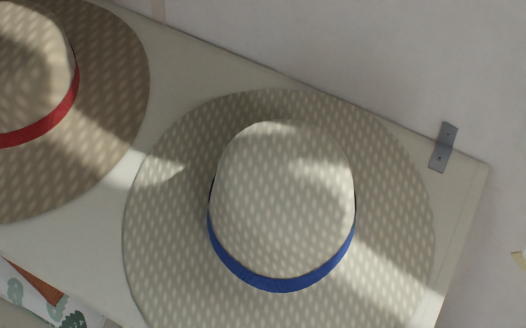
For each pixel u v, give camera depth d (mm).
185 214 1020
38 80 1027
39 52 1034
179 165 1067
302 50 1120
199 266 980
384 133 1111
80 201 1045
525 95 976
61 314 1230
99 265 995
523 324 1313
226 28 1163
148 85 1149
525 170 1065
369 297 967
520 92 977
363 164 1070
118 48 1181
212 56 1185
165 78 1160
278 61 1160
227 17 1146
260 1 1092
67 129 1090
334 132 1100
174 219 1019
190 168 1061
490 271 1257
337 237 942
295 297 956
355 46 1066
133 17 1226
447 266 1004
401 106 1101
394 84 1079
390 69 1063
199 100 1140
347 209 940
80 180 1057
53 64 1042
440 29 973
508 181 1097
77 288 976
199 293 963
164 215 1024
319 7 1048
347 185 945
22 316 1301
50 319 1245
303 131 978
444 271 1000
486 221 1179
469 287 1315
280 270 927
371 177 1059
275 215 912
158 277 979
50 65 1038
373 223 1018
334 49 1088
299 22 1085
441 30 974
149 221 1022
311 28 1082
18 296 1256
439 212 1047
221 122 1108
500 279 1259
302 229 907
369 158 1079
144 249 1002
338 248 958
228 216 926
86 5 1234
